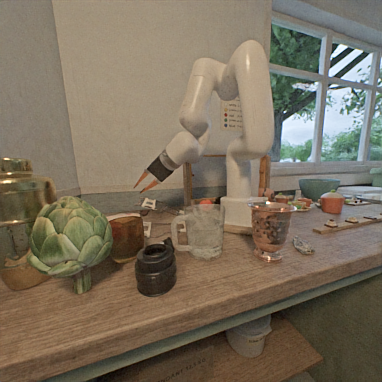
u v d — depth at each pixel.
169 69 0.716
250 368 0.657
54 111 0.531
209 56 0.761
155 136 0.740
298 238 0.369
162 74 0.711
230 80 0.389
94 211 0.231
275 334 0.789
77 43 0.606
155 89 0.711
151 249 0.275
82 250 0.198
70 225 0.191
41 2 0.502
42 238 0.182
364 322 0.542
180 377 0.567
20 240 0.226
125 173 0.724
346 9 0.964
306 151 38.296
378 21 1.058
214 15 0.740
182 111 0.419
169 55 0.708
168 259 0.233
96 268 0.296
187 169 0.682
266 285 0.240
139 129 0.715
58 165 0.531
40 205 0.241
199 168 0.828
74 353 0.166
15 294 0.237
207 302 0.212
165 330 0.195
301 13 0.930
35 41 0.459
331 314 0.644
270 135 0.361
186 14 0.704
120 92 0.672
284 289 0.250
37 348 0.162
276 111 4.974
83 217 0.204
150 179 0.762
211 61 0.405
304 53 3.166
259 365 0.666
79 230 0.195
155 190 0.776
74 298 0.226
